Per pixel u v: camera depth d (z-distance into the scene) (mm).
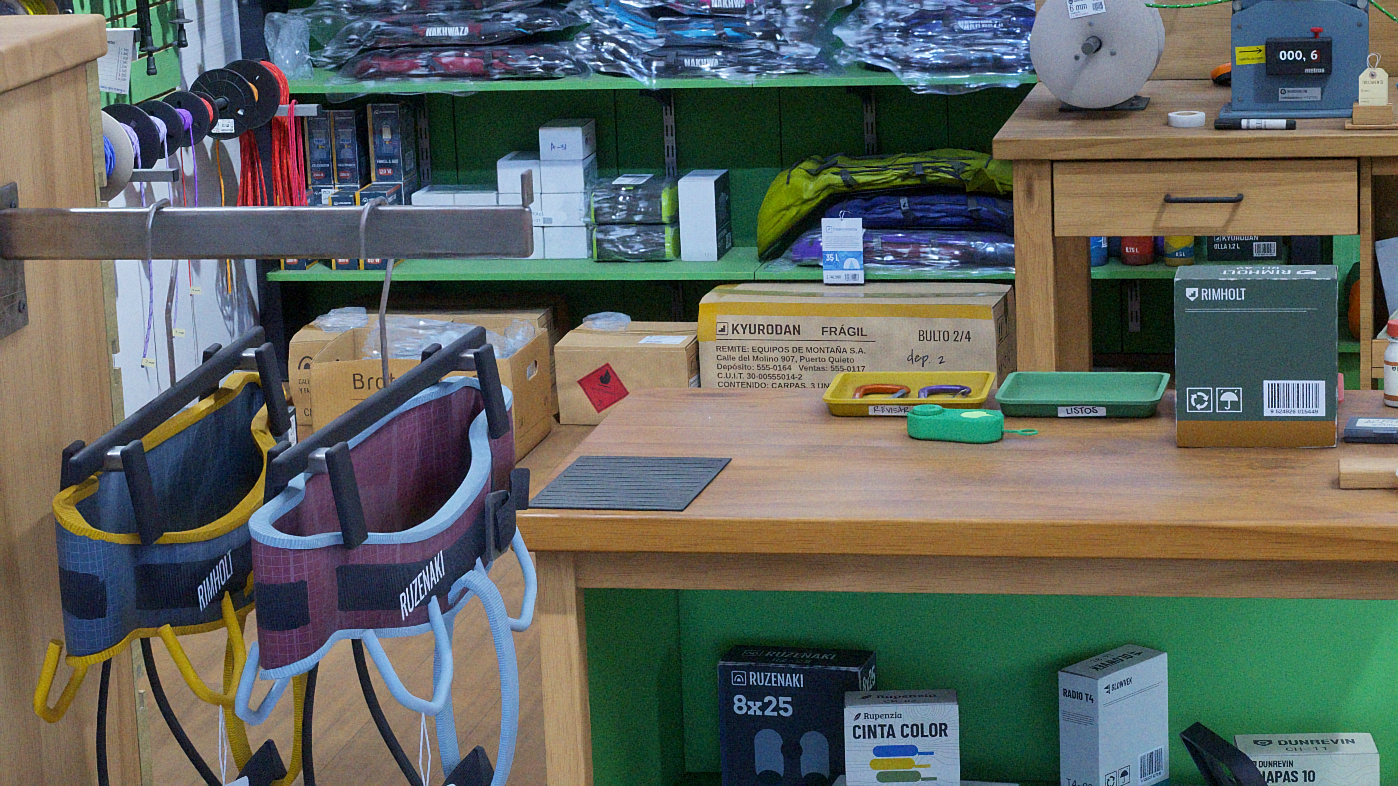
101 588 1799
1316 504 3510
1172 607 4048
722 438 3888
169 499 2012
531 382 7859
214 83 7917
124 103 7315
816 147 8498
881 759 3795
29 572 2003
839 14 8417
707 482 3686
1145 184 6023
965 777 4141
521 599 6704
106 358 2117
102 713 1955
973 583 3556
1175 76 6638
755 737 4020
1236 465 3676
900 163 8252
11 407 1977
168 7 7993
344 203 8450
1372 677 4020
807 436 3880
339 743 5898
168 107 7497
